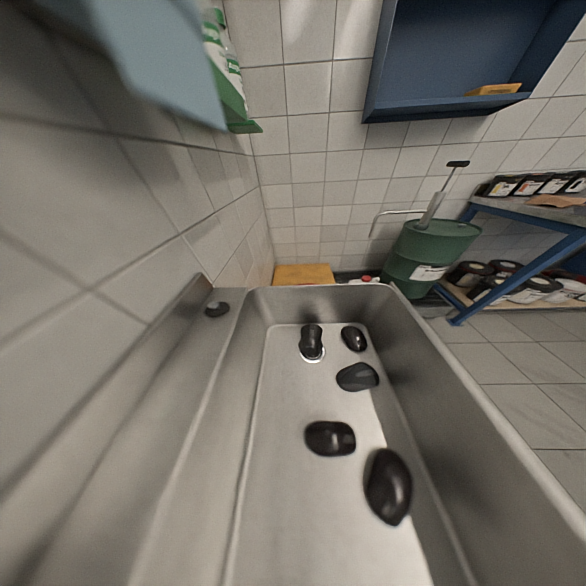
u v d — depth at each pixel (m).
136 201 0.235
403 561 0.206
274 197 1.067
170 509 0.150
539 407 0.824
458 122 0.801
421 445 0.277
